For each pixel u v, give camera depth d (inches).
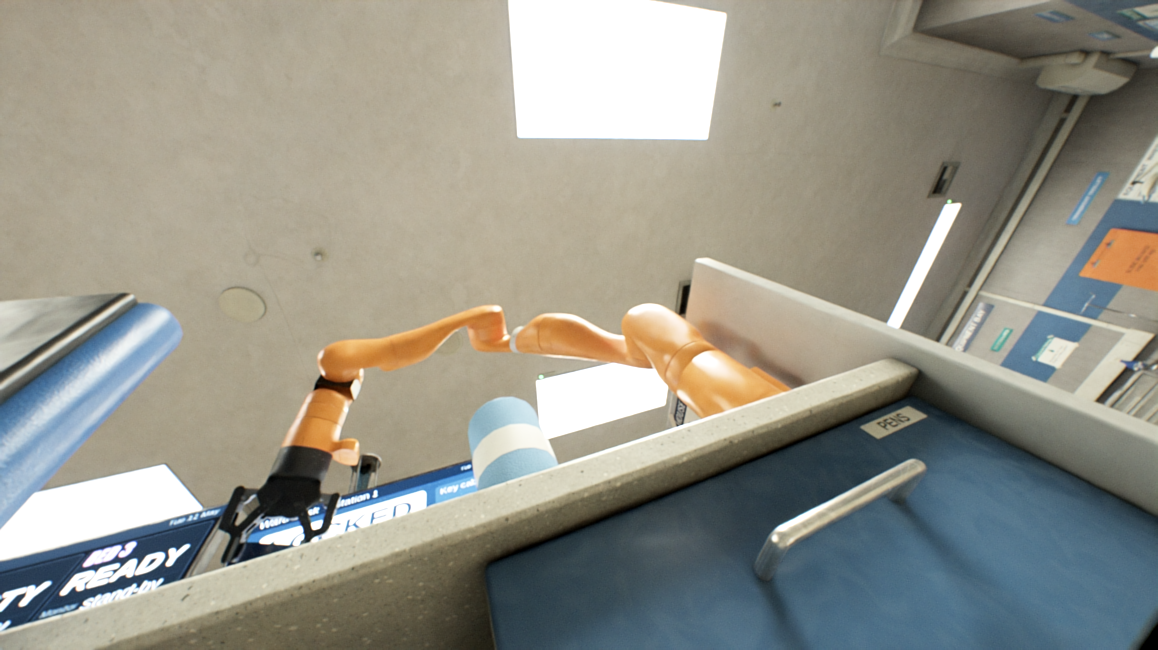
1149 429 8.85
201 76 48.96
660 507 9.16
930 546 8.08
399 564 7.11
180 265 57.87
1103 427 9.24
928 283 159.64
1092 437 9.45
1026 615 6.75
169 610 6.08
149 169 51.20
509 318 86.55
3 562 21.33
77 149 47.30
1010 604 6.93
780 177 97.94
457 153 66.04
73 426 7.74
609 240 86.94
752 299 19.96
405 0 53.55
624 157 78.58
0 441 6.45
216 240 58.25
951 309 174.18
